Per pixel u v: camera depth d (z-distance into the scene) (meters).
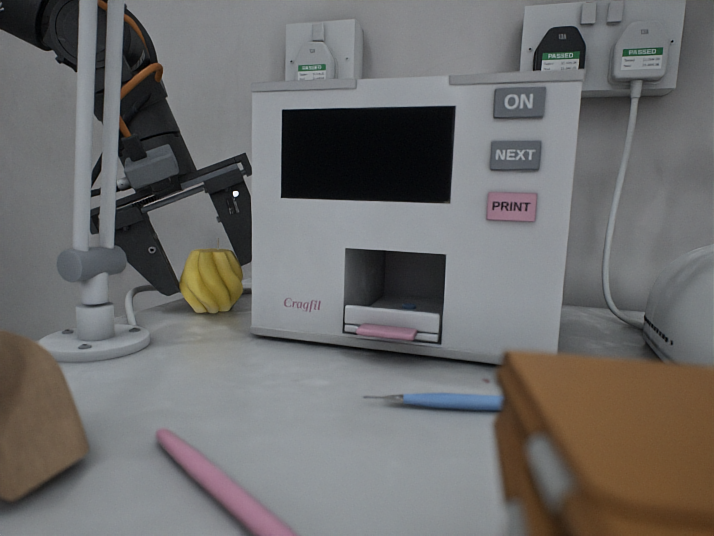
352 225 0.344
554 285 0.310
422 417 0.249
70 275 0.320
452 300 0.330
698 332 0.299
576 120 0.295
